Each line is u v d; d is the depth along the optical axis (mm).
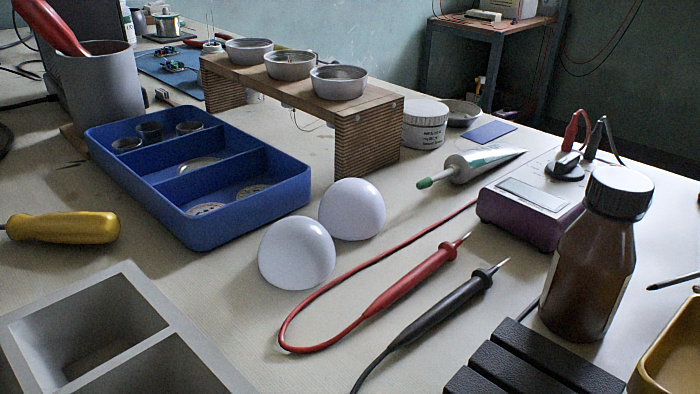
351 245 372
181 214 344
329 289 328
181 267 345
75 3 516
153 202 380
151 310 260
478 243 377
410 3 1873
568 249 271
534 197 372
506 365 245
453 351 283
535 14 2049
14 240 369
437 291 328
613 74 2065
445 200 433
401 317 307
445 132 531
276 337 290
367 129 444
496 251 369
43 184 444
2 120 574
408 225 397
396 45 1911
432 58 2114
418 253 365
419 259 358
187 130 510
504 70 2430
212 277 336
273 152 444
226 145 506
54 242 355
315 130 566
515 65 2378
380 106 444
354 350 283
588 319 277
